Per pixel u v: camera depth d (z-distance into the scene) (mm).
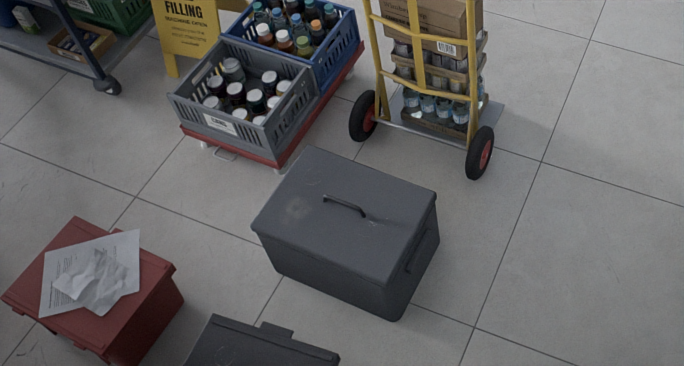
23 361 2200
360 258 2134
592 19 3231
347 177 2318
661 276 2429
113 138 2763
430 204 2265
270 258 2334
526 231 2533
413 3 2251
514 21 3215
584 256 2474
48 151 2717
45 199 2580
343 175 2323
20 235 2484
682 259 2471
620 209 2597
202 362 1986
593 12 3261
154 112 2849
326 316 2319
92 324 2049
